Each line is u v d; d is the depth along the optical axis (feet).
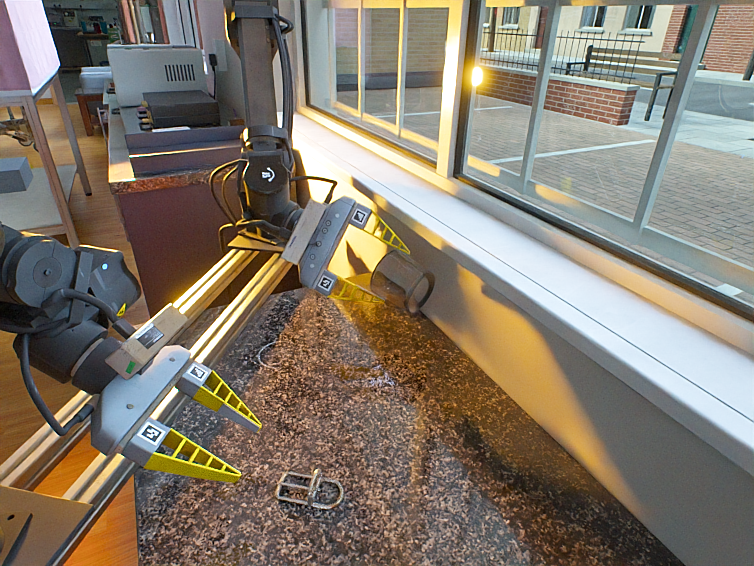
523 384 1.928
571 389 1.688
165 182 3.563
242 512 1.518
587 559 1.406
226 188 3.808
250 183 2.013
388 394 2.004
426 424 1.861
